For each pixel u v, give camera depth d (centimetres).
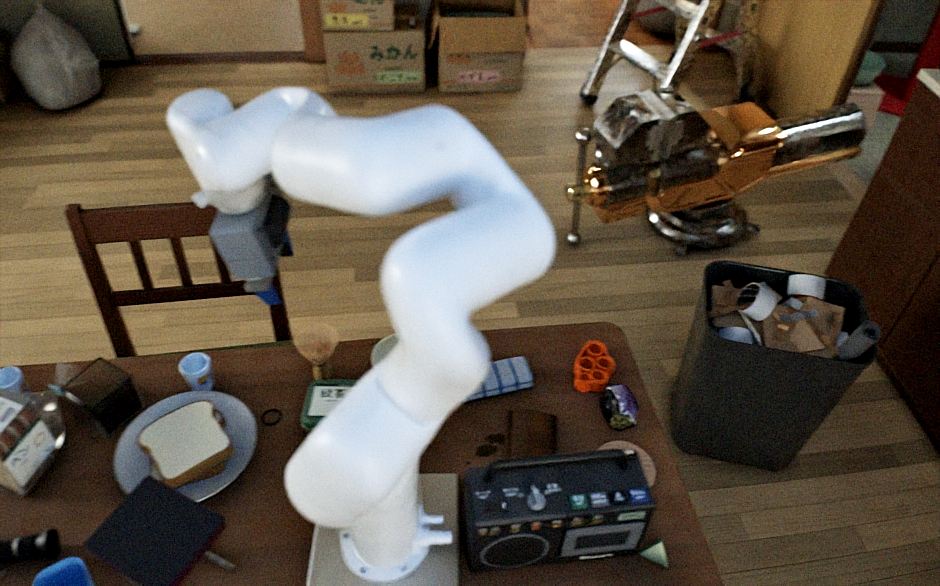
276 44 368.1
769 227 272.2
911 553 176.3
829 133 254.3
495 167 62.7
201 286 152.1
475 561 95.1
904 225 200.3
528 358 126.6
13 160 283.9
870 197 214.3
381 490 64.5
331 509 69.9
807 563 173.9
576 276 247.1
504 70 336.1
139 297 150.6
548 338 130.5
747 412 176.4
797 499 187.0
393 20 315.3
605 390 116.2
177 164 285.8
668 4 293.9
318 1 335.0
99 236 140.6
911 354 200.7
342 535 98.2
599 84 331.8
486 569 97.3
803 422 174.4
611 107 232.1
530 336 130.6
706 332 165.4
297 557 98.5
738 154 239.3
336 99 329.8
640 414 118.8
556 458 91.4
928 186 189.8
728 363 165.3
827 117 255.2
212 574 96.3
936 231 188.2
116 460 105.6
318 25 342.9
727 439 185.9
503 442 113.3
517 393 120.8
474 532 89.7
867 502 186.9
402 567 95.8
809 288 170.5
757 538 178.4
